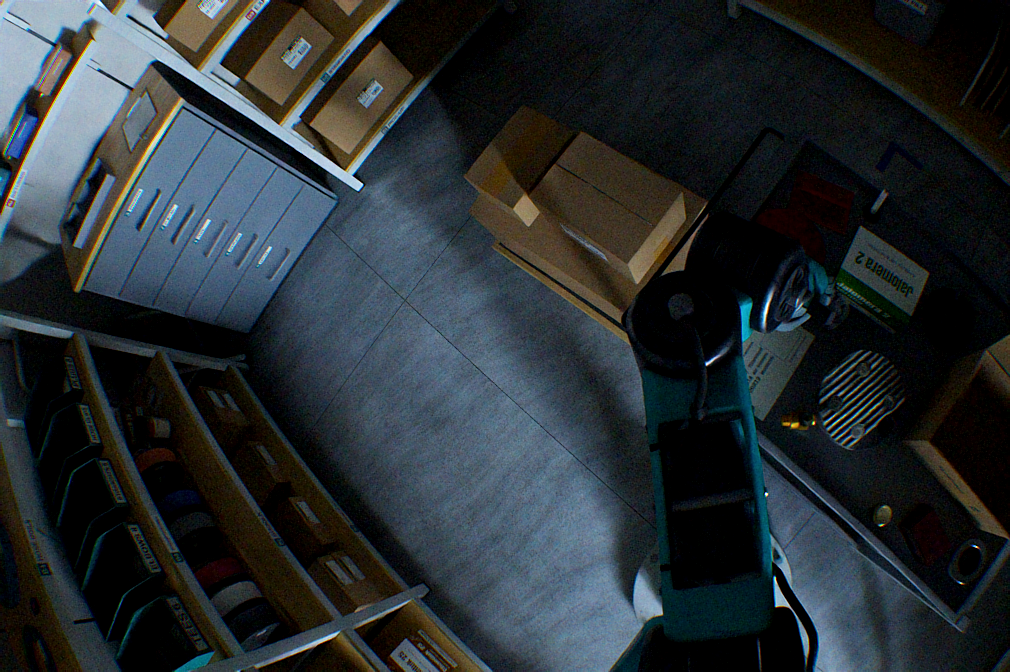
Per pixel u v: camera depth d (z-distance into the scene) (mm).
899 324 620
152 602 925
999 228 1235
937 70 1232
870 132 1453
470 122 1984
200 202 1557
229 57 1512
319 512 1770
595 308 1571
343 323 2026
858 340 685
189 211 1542
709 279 331
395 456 1858
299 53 1537
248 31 1506
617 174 1131
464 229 1909
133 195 1329
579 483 1628
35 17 941
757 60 1630
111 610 1024
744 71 1642
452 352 1846
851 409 643
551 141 1238
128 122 1371
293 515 1715
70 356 1297
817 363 704
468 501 1740
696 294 325
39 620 646
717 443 302
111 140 1409
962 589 548
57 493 1088
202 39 1254
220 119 1514
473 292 1855
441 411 1824
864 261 636
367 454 1898
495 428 1750
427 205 1982
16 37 926
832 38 1388
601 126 1795
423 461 1818
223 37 1232
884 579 1238
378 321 1970
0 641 707
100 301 1856
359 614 1365
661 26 1779
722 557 275
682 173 1670
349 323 2016
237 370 2064
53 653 618
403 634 1591
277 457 1872
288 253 1988
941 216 1330
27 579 674
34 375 1548
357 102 1838
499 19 2038
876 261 629
